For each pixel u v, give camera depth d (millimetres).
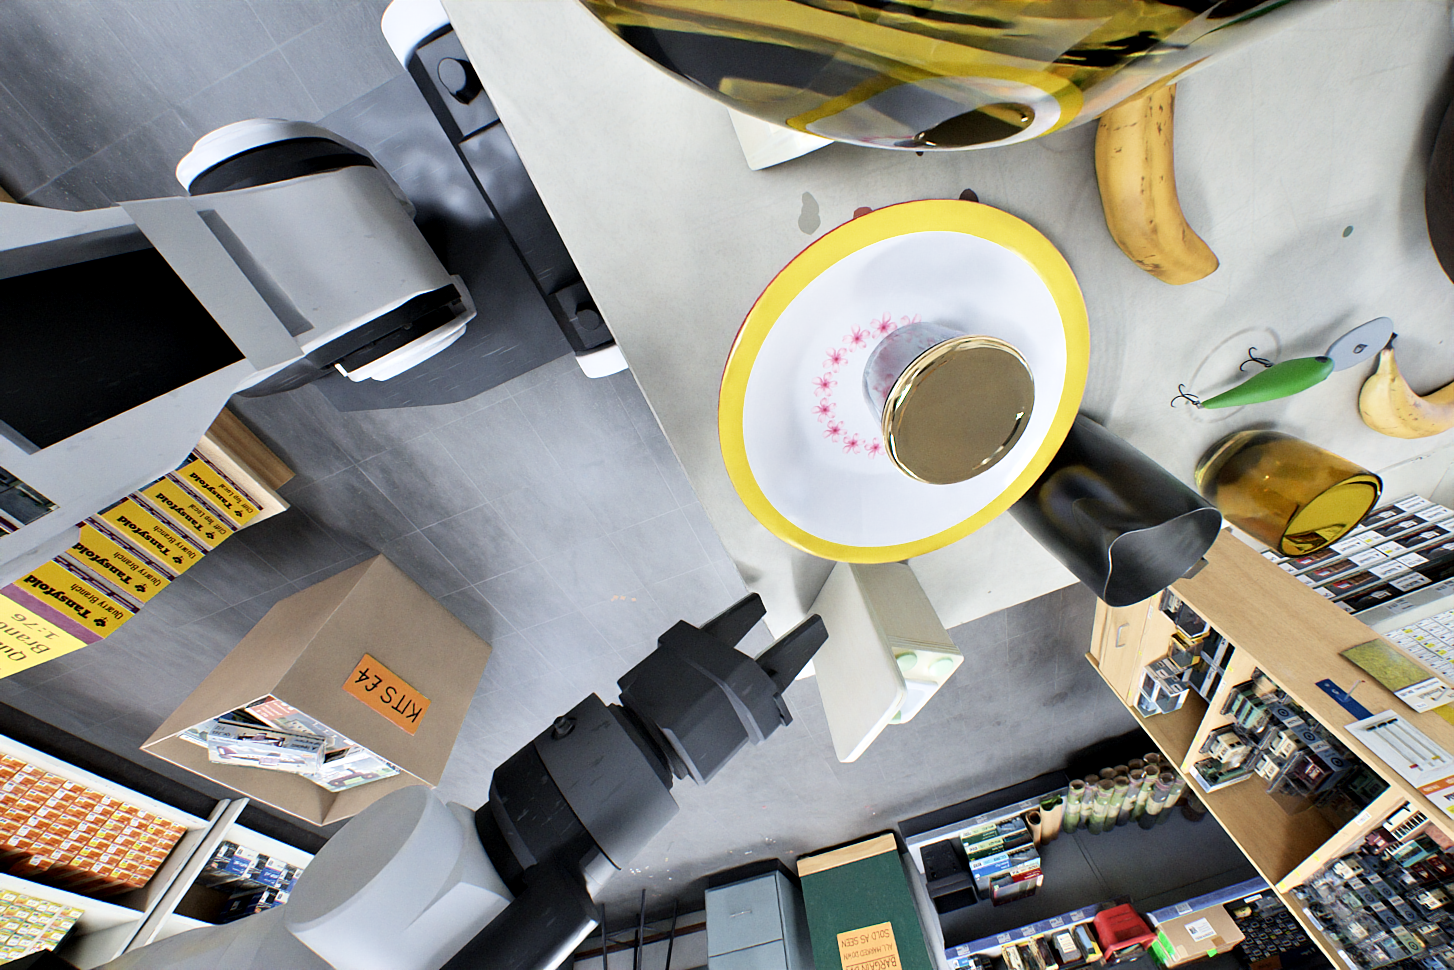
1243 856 2435
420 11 579
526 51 196
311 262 324
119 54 679
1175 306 302
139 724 1498
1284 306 312
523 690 1634
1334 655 1039
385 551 1252
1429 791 813
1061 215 262
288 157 318
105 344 257
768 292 220
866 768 2275
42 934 1289
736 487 276
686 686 283
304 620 1104
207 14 672
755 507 285
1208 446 373
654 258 249
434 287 403
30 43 655
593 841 226
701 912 3134
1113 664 1783
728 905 2597
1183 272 264
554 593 1409
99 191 765
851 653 331
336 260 338
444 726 1223
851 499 325
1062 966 2309
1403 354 349
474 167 686
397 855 190
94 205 774
